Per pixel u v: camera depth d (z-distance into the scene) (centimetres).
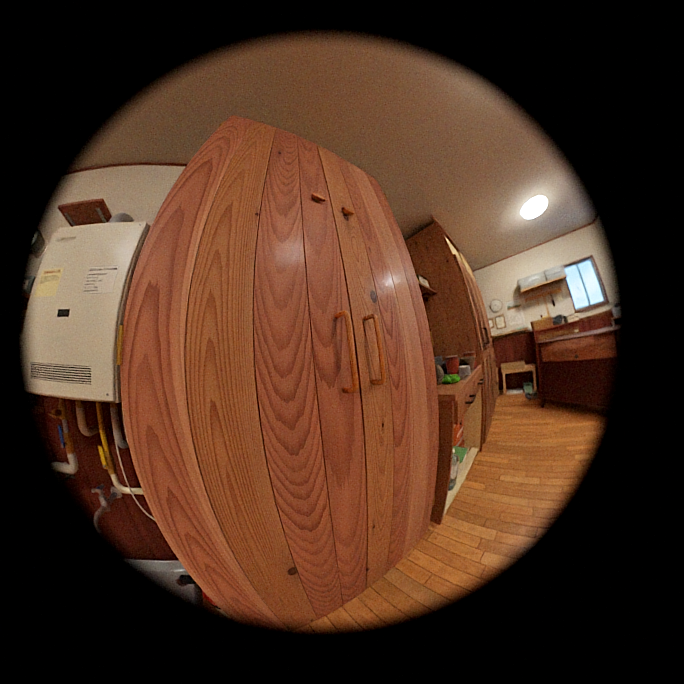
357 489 29.8
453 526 39.6
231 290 26.1
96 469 19.7
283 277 31.9
